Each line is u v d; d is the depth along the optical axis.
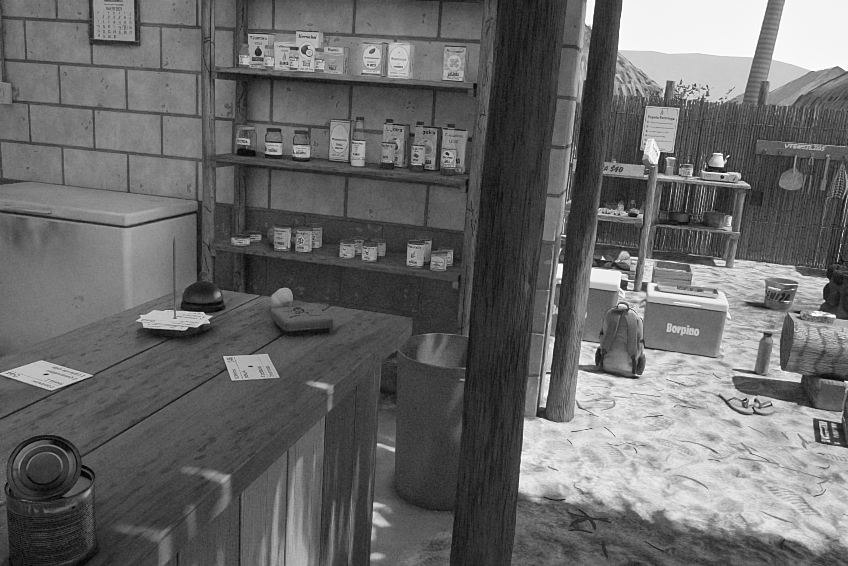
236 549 1.076
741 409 3.888
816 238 7.889
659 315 4.780
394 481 2.912
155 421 1.051
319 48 3.238
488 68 3.001
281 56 3.444
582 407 3.817
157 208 3.491
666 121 8.026
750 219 8.016
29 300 3.517
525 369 1.591
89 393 1.128
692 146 8.030
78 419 1.041
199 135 3.808
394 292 3.695
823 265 7.918
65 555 0.717
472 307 1.590
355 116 3.568
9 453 0.936
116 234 3.314
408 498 2.796
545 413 3.644
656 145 8.035
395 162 3.405
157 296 3.566
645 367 4.485
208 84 3.344
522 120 1.452
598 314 4.840
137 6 3.735
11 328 3.580
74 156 4.033
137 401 1.112
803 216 7.872
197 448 0.982
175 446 0.983
